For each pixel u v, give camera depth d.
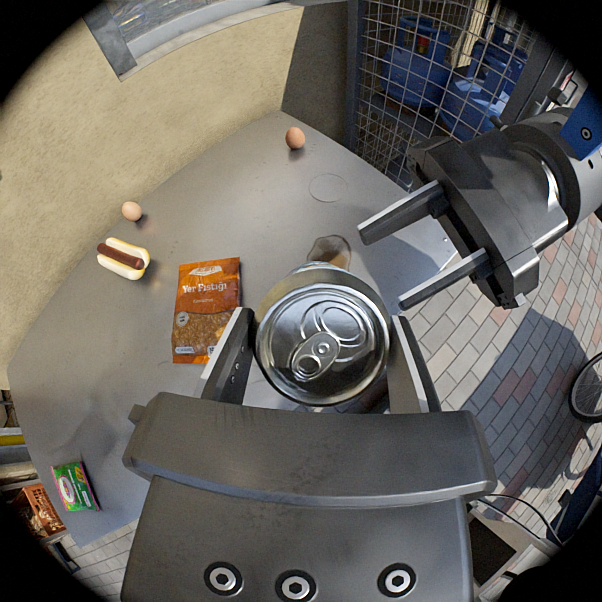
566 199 0.098
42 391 0.375
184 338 0.358
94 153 0.336
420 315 1.154
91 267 0.450
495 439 0.931
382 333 0.102
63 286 0.447
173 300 0.406
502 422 0.948
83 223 0.423
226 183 0.471
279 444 0.055
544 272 1.143
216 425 0.058
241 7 0.338
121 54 0.248
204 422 0.058
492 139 0.113
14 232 0.288
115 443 0.338
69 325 0.415
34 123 0.198
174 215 0.461
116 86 0.268
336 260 0.400
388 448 0.053
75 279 0.448
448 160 0.120
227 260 0.406
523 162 0.104
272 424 0.059
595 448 0.749
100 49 0.191
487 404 0.989
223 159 0.495
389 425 0.058
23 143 0.204
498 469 0.874
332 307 0.105
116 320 0.406
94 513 0.291
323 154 0.473
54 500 0.293
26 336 0.422
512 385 0.995
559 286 1.106
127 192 0.461
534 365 1.005
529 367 1.010
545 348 1.019
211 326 0.361
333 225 0.420
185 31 0.327
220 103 0.448
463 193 0.116
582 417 0.684
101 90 0.254
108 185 0.412
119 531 0.889
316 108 0.634
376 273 0.389
